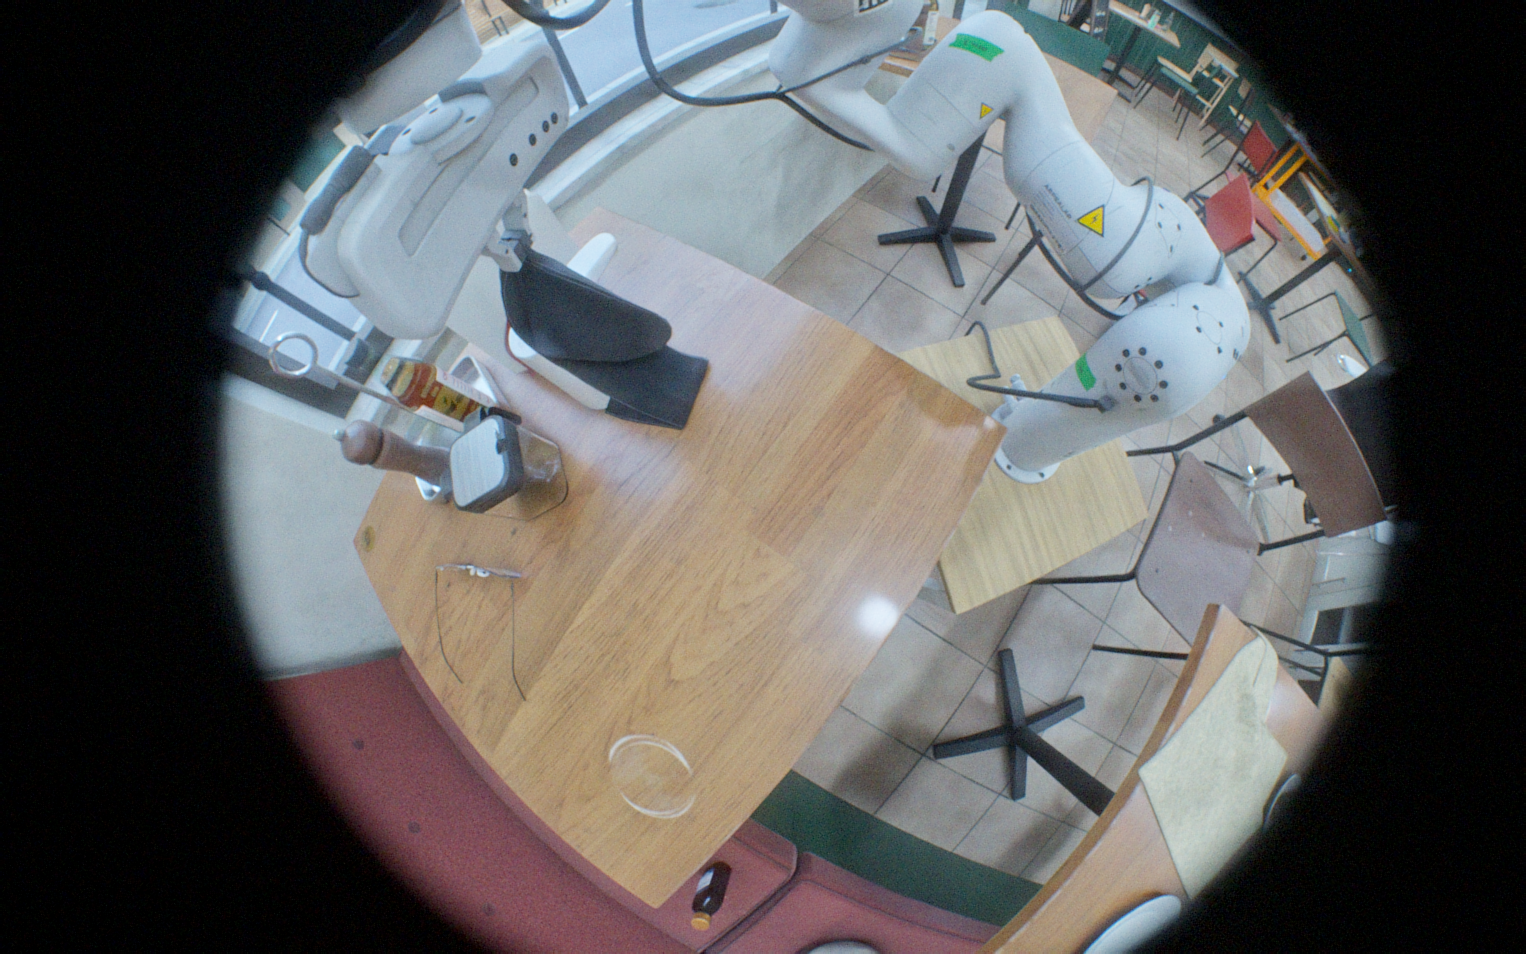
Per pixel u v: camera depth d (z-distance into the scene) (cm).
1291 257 151.9
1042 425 37.7
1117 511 45.8
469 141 10.6
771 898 45.9
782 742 29.6
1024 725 85.0
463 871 28.8
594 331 28.2
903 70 61.7
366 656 52.0
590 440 37.7
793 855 50.8
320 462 33.9
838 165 121.5
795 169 103.8
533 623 32.5
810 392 38.5
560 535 35.0
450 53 6.6
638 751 29.2
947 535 34.4
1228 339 18.6
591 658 31.7
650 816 27.1
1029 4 136.2
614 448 37.4
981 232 134.0
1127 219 19.9
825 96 22.2
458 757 49.1
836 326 40.6
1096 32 133.2
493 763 27.7
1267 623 89.6
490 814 43.4
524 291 22.0
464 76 9.9
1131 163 163.4
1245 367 122.0
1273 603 91.5
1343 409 50.1
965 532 46.0
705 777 28.5
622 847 25.8
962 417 37.5
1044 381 51.4
